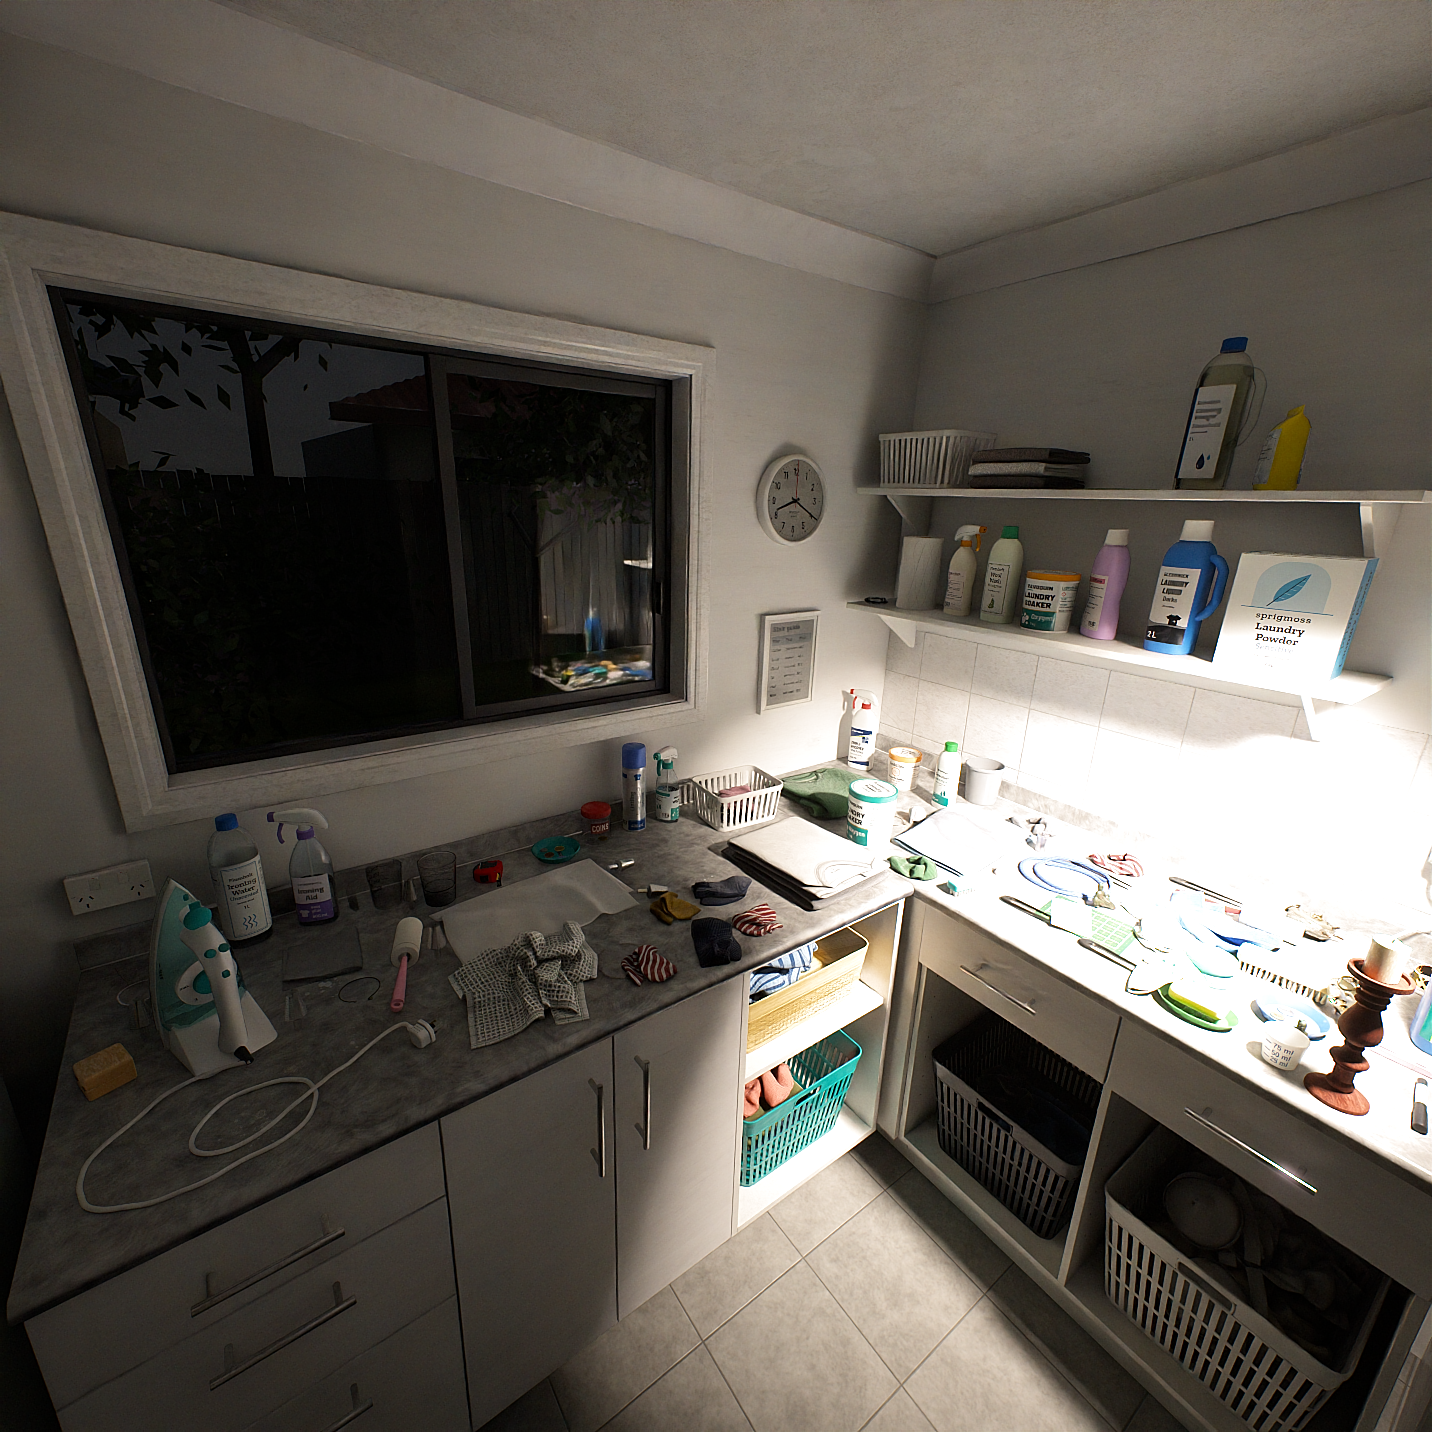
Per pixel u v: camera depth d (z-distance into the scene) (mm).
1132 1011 1283
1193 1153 1778
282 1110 1023
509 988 1272
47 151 1035
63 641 1179
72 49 1019
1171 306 1619
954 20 1018
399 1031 1172
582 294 1517
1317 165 1367
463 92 1227
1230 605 1457
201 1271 917
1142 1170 1589
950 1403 1457
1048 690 1993
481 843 1701
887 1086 1889
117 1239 853
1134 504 1742
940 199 1604
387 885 1589
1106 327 1733
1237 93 1188
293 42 1102
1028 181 1508
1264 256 1477
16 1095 1315
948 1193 1862
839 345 1964
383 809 1561
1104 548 1695
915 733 2406
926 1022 1799
